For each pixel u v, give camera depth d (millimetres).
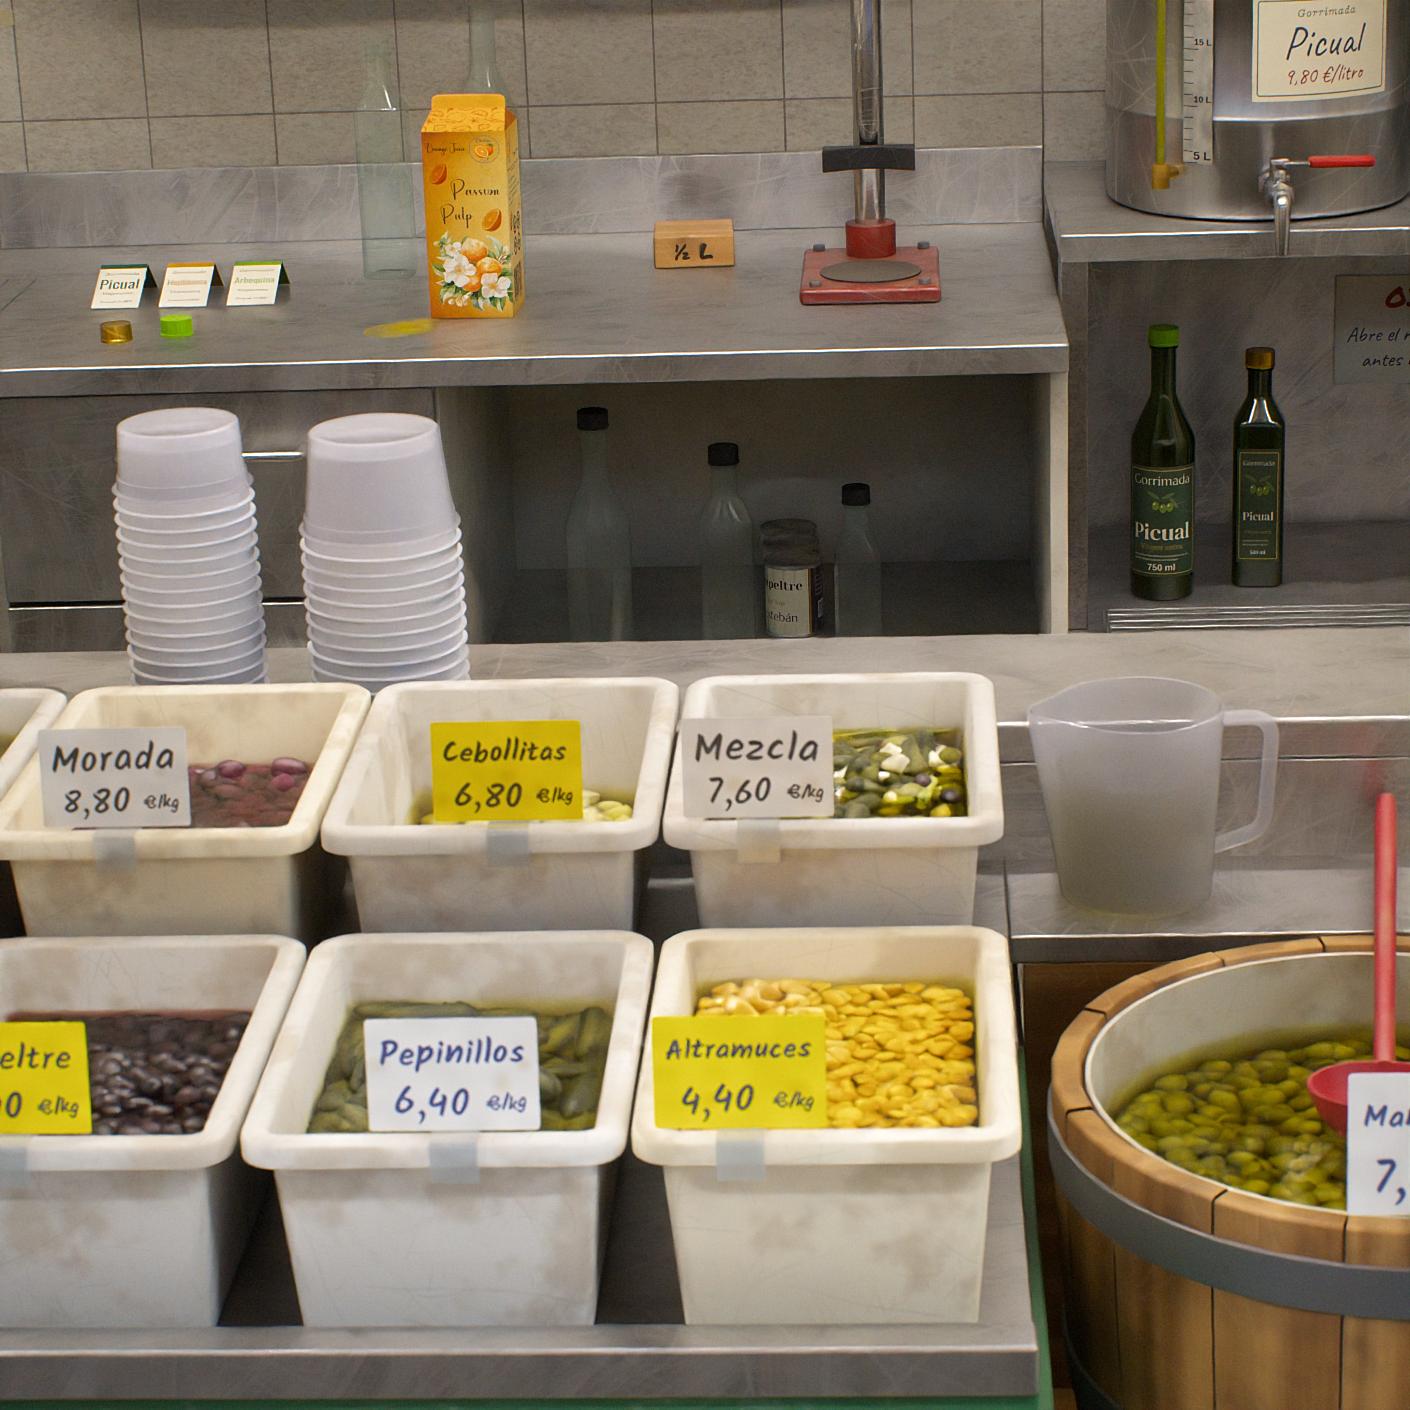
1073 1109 2153
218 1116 1883
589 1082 1991
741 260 3889
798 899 2134
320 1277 1895
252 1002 2122
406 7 4001
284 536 3571
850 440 4136
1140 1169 1939
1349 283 4030
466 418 3755
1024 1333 1840
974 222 4038
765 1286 1884
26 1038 1851
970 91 4000
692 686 2358
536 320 3635
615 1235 2034
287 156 4065
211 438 2452
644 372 3480
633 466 4160
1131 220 3674
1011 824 2408
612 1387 1846
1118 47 3689
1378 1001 2149
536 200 4055
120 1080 2011
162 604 2449
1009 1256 1992
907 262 3760
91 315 3739
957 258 3858
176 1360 1854
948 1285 1878
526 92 4026
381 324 3644
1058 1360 2387
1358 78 3605
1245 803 2394
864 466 4146
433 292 3649
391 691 2371
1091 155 4017
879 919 2137
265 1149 1849
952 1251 1869
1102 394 4094
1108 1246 1983
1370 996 2228
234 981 2119
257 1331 1871
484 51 4013
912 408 4119
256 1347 1855
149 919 2161
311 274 3902
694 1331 1855
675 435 4145
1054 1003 2299
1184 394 4089
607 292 3754
